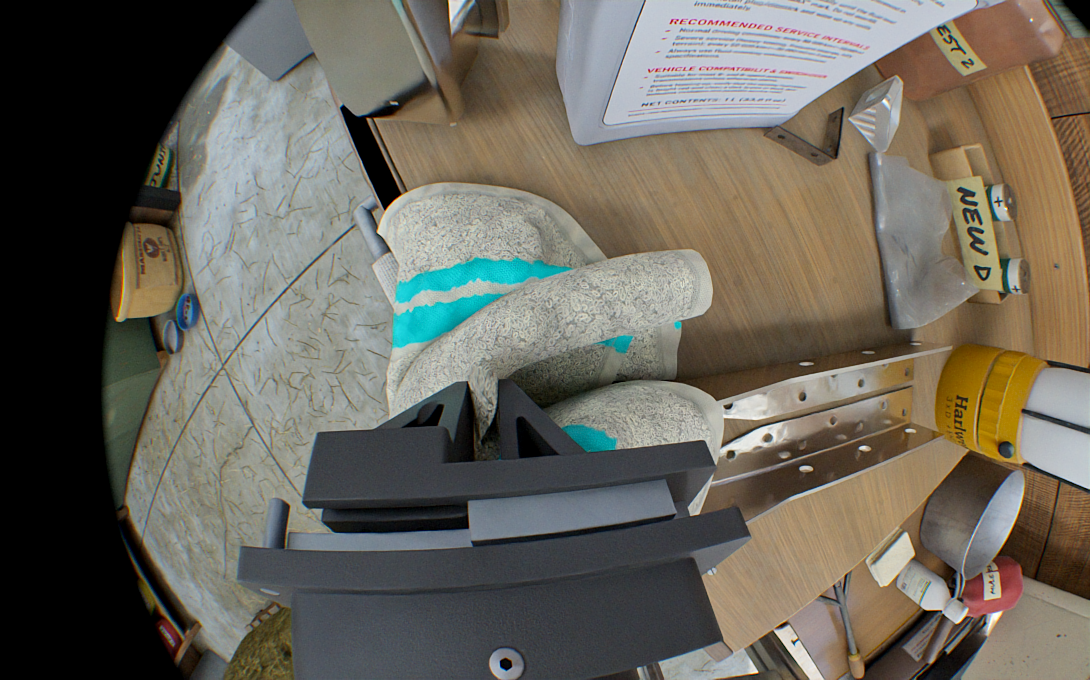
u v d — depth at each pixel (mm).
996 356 249
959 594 387
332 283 817
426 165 160
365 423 928
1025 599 383
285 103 590
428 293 140
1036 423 198
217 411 726
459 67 138
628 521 69
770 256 224
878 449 251
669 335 195
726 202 210
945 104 242
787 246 226
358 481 55
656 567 65
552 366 181
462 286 143
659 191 198
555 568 57
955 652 427
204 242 590
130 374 347
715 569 262
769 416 244
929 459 314
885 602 456
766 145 208
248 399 773
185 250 550
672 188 200
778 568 282
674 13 79
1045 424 189
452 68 107
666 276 142
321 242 778
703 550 68
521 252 146
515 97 164
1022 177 256
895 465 298
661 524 68
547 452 106
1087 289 246
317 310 817
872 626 464
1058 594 335
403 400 131
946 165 232
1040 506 450
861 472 227
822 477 229
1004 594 373
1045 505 437
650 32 88
